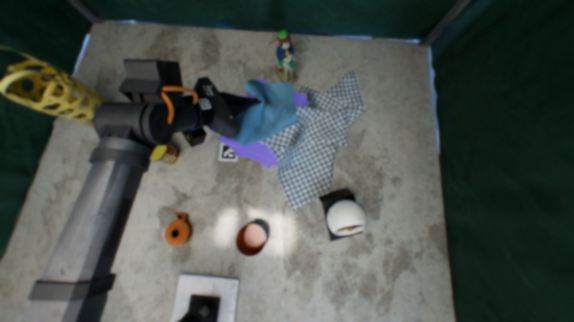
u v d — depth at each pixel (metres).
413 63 0.719
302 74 0.711
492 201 0.466
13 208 0.594
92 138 0.659
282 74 0.698
